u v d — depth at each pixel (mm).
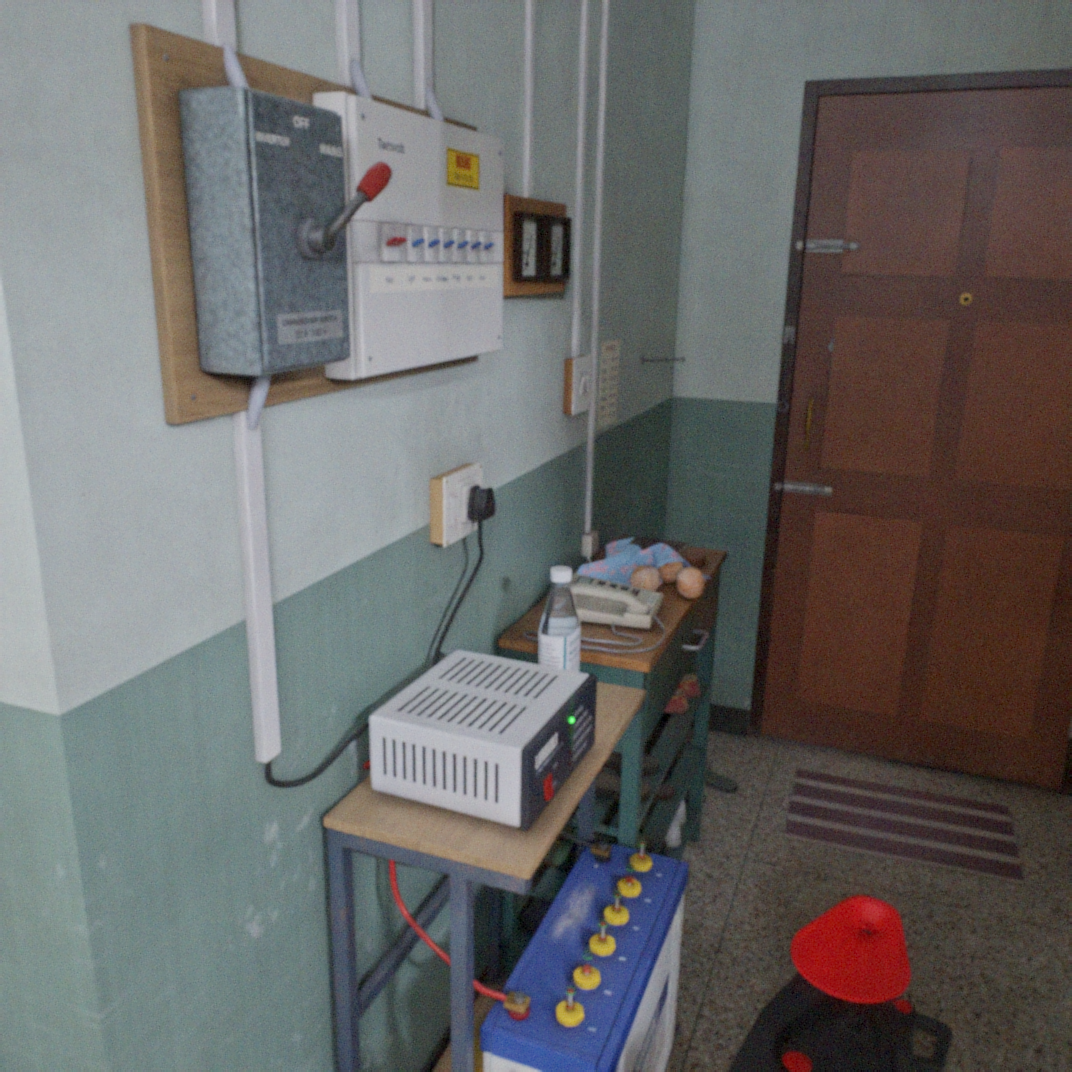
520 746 1277
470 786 1315
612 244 2313
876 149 2706
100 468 909
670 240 2833
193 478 1031
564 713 1375
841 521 2999
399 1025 1690
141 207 919
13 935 1012
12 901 997
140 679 991
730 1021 2060
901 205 2716
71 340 860
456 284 1396
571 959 1515
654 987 1596
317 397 1230
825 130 2741
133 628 974
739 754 3178
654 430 2921
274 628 1201
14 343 806
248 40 1031
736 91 2798
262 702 1169
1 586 882
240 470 1090
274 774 1239
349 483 1326
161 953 1072
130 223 908
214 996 1174
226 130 908
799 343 2914
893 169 2700
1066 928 2369
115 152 882
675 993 1817
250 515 1104
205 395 1007
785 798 2922
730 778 3030
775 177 2819
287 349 993
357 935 1503
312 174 998
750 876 2548
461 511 1604
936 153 2652
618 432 2553
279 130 940
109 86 867
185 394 979
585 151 2059
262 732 1179
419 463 1513
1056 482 2751
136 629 978
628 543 2296
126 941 1017
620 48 2198
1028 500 2793
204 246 950
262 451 1137
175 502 1009
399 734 1341
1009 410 2748
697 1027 2042
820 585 3074
